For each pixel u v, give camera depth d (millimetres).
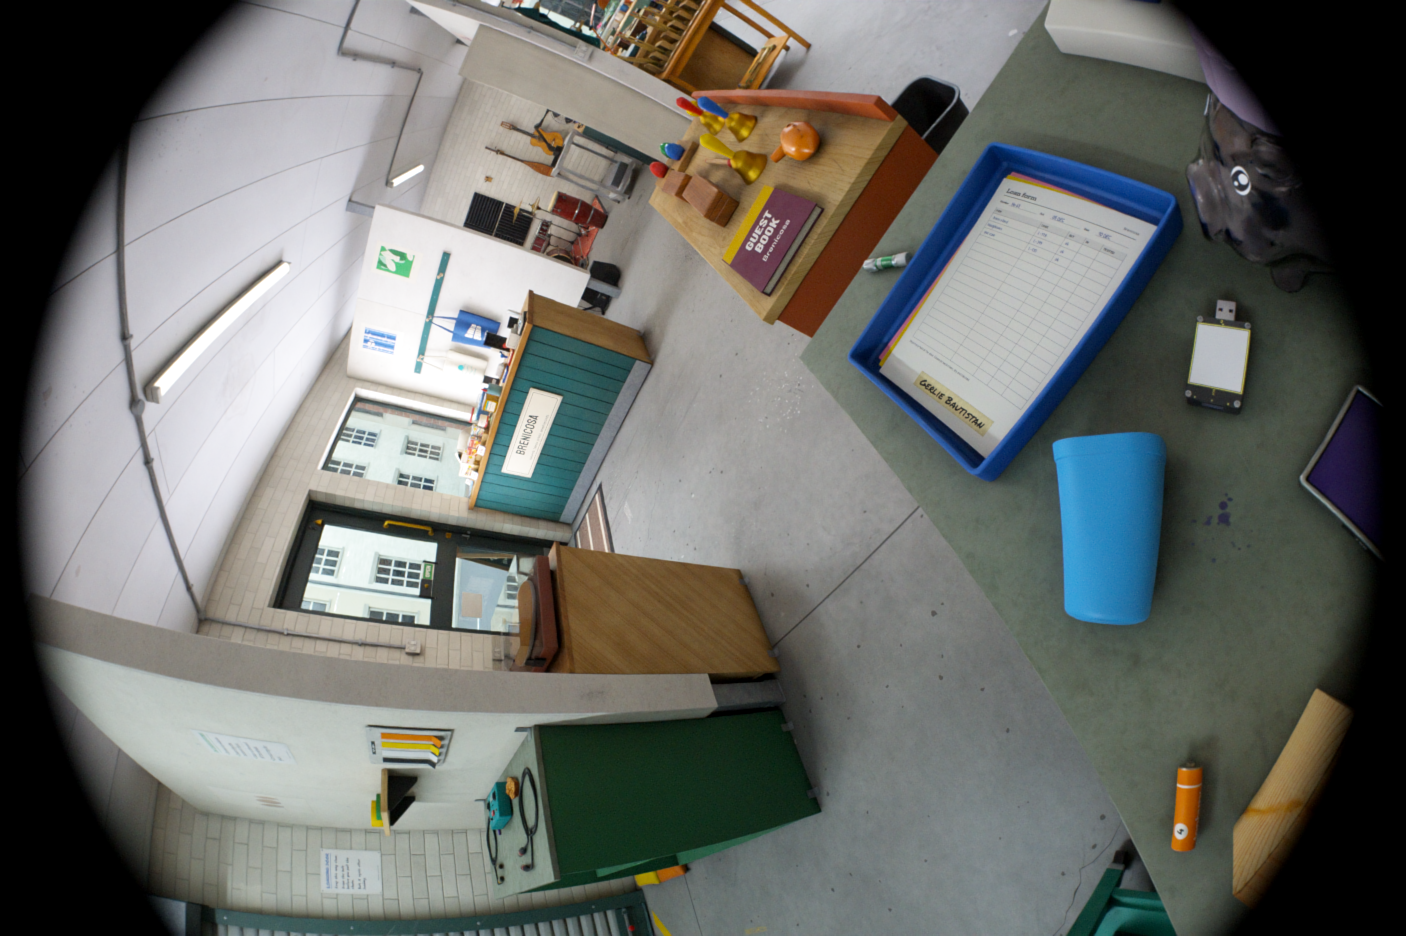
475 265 3582
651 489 2841
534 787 1064
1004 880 847
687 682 1423
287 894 1289
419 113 3636
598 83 2184
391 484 3329
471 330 3897
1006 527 298
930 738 1139
